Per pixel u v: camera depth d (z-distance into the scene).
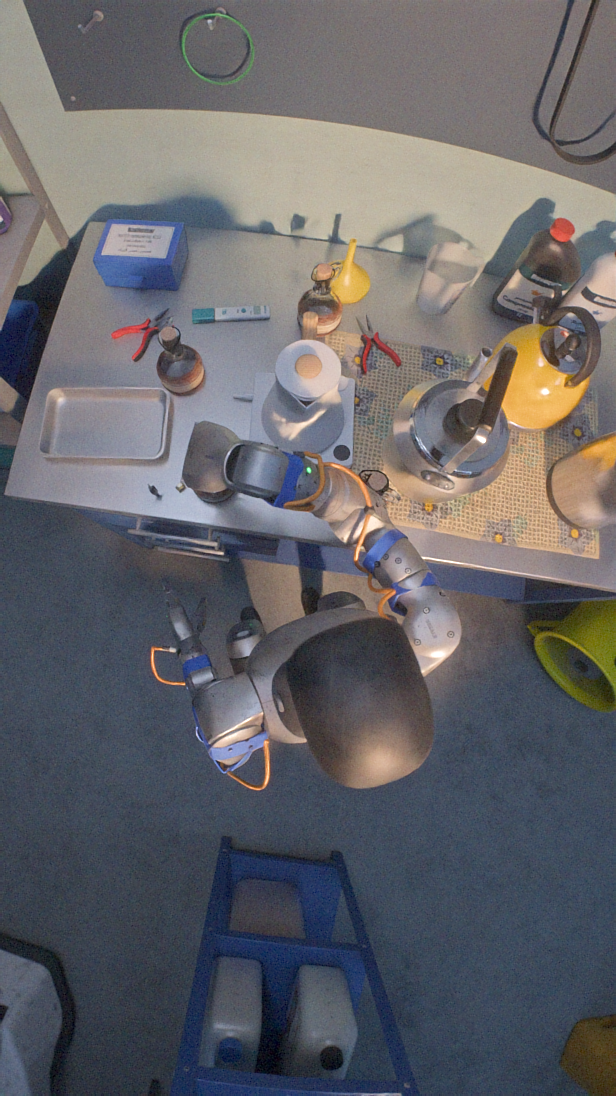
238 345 0.821
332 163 0.679
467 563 0.774
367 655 0.329
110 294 0.834
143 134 0.653
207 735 0.510
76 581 1.641
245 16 0.432
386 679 0.320
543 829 1.538
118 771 1.557
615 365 0.829
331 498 0.523
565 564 0.775
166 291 0.835
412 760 0.322
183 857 1.521
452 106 0.519
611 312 0.731
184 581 1.645
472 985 1.454
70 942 1.467
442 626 0.508
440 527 0.778
